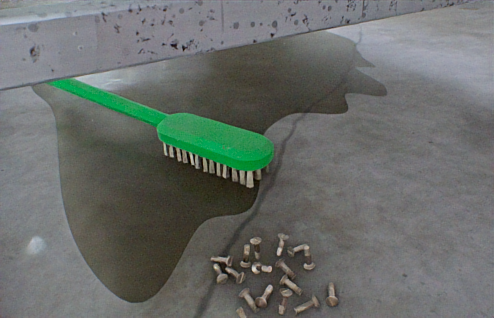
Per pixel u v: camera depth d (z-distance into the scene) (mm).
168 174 470
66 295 317
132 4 178
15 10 171
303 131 558
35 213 412
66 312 303
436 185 434
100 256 354
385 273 327
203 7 195
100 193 440
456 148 503
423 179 445
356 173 460
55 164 499
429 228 374
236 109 633
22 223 399
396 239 362
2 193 446
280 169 473
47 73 171
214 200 422
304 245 352
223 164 439
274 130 564
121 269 340
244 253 334
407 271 328
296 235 371
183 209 410
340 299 306
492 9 1265
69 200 430
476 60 814
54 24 164
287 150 512
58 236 380
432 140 523
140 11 180
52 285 327
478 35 989
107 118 617
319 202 414
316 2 231
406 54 867
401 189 430
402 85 703
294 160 490
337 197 421
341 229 376
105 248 363
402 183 439
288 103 647
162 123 485
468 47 899
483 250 346
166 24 189
